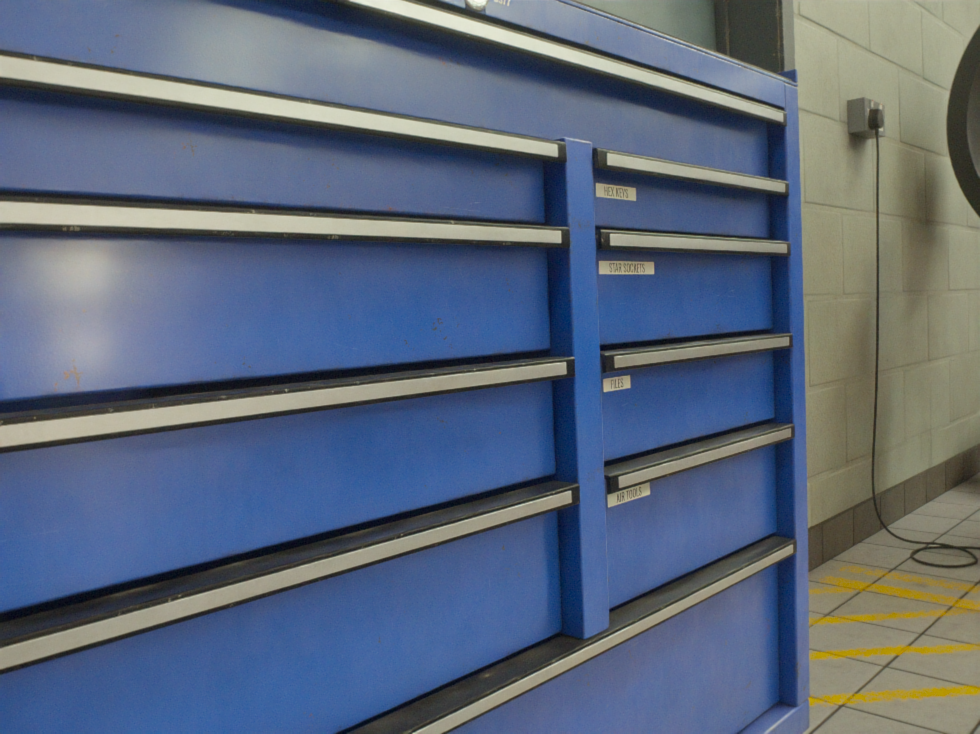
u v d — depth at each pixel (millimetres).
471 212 628
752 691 951
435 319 605
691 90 796
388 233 544
